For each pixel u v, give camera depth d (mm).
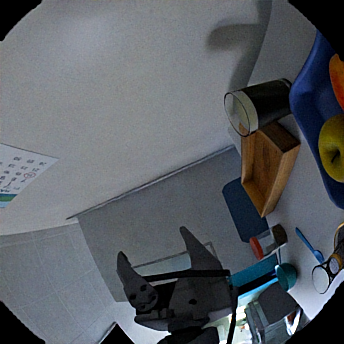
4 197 347
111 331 1288
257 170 447
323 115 132
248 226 827
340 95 56
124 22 127
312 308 149
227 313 71
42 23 70
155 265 1211
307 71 97
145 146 525
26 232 1151
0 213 437
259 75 245
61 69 149
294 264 339
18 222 706
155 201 1259
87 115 263
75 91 198
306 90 130
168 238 1202
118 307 1778
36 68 123
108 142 395
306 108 147
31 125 203
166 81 265
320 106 132
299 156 235
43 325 570
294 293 326
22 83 126
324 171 135
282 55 154
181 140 610
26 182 356
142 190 1290
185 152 805
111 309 1632
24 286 753
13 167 262
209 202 1179
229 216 1136
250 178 520
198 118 475
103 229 1315
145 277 102
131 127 375
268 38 155
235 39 197
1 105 125
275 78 205
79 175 511
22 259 932
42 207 657
